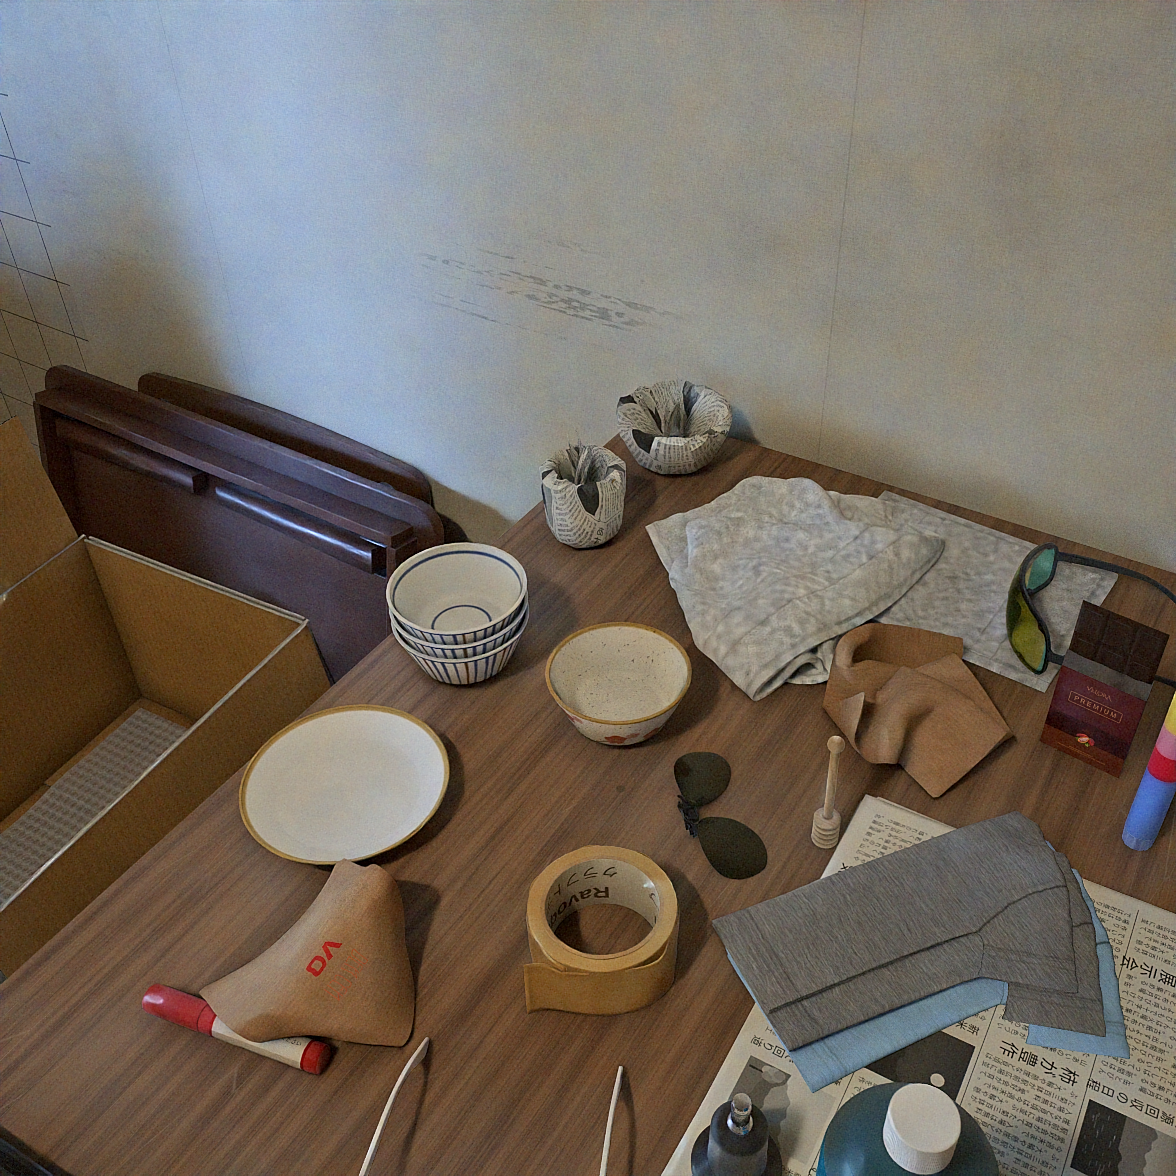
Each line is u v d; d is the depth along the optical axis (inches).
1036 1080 30.80
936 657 41.67
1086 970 32.82
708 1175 28.67
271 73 58.29
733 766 39.20
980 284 44.80
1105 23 37.87
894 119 43.14
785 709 41.05
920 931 33.80
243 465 70.44
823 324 49.37
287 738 39.67
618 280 53.82
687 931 34.57
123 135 66.90
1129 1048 31.36
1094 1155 29.32
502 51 50.50
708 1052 31.76
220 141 62.90
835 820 36.11
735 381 53.40
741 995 32.98
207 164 64.44
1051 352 44.76
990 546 47.09
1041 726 40.08
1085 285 42.72
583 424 59.95
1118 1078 30.76
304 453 72.40
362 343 65.65
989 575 45.78
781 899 34.98
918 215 44.63
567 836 37.28
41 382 87.25
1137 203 40.28
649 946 31.84
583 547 47.75
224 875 36.60
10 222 77.88
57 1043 32.58
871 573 44.38
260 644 49.54
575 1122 30.46
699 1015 32.57
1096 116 39.49
